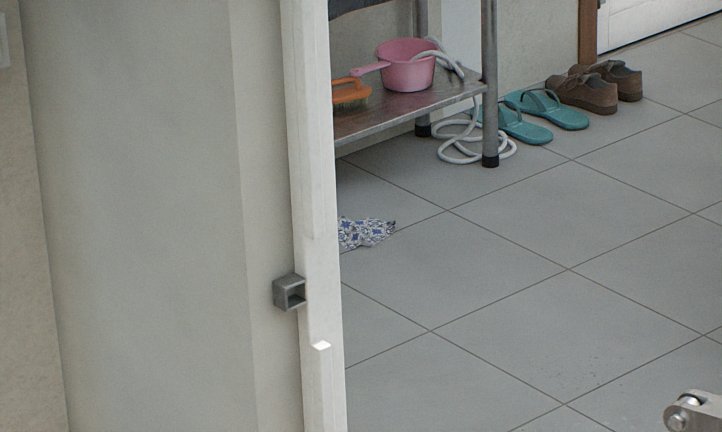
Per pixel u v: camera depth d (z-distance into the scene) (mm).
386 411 4219
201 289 2497
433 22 5283
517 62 5530
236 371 2500
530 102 5472
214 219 2419
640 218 4911
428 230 4891
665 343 4414
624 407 4203
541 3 5507
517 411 4203
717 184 5054
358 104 4974
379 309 4577
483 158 5163
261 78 2312
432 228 4899
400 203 5016
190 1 2300
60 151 2653
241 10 2259
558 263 4733
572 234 4852
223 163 2363
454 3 5305
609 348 4404
